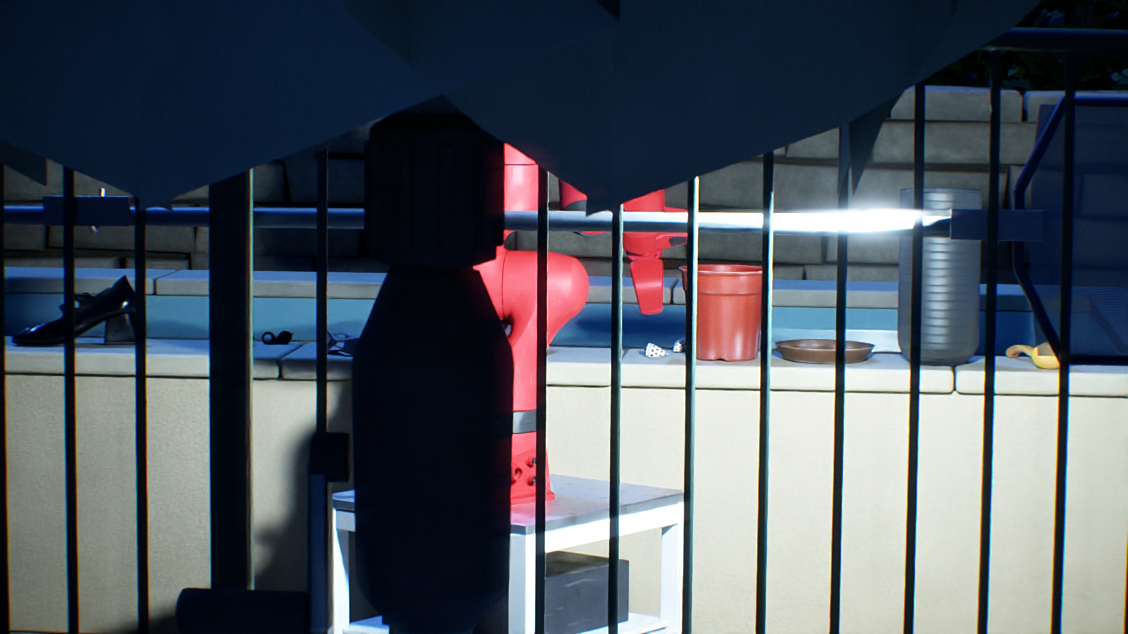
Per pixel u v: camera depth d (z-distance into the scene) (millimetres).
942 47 1288
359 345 1425
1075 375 5191
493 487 1421
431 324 1403
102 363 5363
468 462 1407
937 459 5260
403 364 1398
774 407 5279
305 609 1451
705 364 5274
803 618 5313
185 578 5420
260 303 6862
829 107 1283
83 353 5368
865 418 5265
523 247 7522
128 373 5362
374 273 7057
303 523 5387
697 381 5258
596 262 7520
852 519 5286
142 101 1274
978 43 1290
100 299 5474
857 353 5288
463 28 1154
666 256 7488
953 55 1289
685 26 1259
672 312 6769
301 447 5373
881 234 3928
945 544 5274
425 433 1400
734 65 1268
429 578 1409
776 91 1275
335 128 1207
